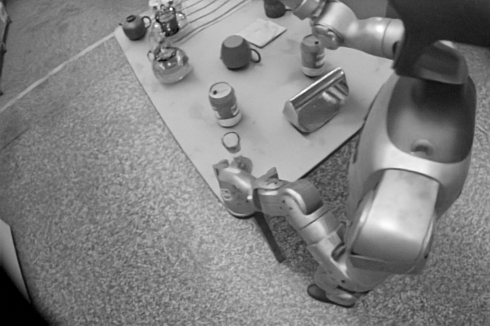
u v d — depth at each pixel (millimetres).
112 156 1574
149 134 1692
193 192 1441
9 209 1211
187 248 1228
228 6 1227
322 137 785
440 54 319
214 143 780
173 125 821
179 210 1367
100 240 1202
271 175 573
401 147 311
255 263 1192
